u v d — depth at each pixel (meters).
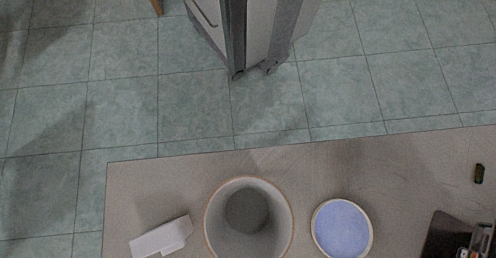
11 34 1.353
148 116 1.197
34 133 1.182
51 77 1.270
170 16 1.369
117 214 0.353
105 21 1.367
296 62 1.270
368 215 0.346
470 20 1.323
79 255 1.022
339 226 0.337
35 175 1.123
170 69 1.271
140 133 1.172
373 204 0.350
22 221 1.065
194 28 1.342
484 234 0.332
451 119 1.164
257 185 0.301
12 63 1.299
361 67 1.253
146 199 0.358
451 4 1.356
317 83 1.232
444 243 0.331
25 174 1.125
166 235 0.279
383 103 1.193
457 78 1.225
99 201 1.084
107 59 1.295
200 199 0.357
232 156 0.374
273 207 0.315
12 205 1.086
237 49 0.973
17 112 1.216
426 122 1.161
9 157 1.151
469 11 1.340
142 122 1.188
